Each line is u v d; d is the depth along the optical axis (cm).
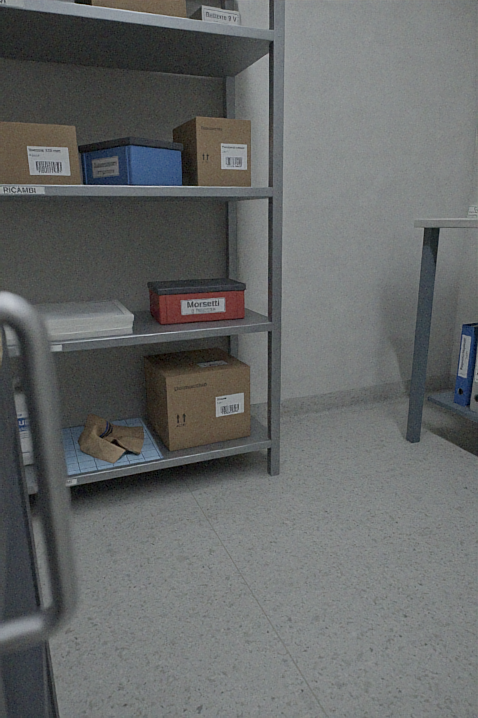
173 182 152.4
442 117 222.2
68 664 105.2
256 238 203.7
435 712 94.0
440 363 258.1
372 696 97.3
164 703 96.5
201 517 156.3
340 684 99.9
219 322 166.7
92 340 145.0
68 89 166.0
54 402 19.5
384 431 217.2
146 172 144.3
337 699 96.8
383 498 165.6
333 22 193.5
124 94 172.6
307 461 191.4
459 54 217.5
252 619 116.4
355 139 209.1
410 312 242.6
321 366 231.1
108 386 196.0
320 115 200.8
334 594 123.8
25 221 171.0
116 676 102.3
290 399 228.9
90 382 193.0
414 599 121.8
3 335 54.2
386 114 211.6
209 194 147.1
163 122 179.6
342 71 199.7
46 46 145.1
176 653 107.5
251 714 94.1
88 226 178.8
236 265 196.5
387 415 234.6
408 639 110.3
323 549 140.6
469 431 216.1
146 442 176.3
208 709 95.2
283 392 226.9
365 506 161.2
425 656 106.0
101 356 192.1
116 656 107.0
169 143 148.2
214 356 186.3
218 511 159.4
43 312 159.7
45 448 19.5
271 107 148.8
